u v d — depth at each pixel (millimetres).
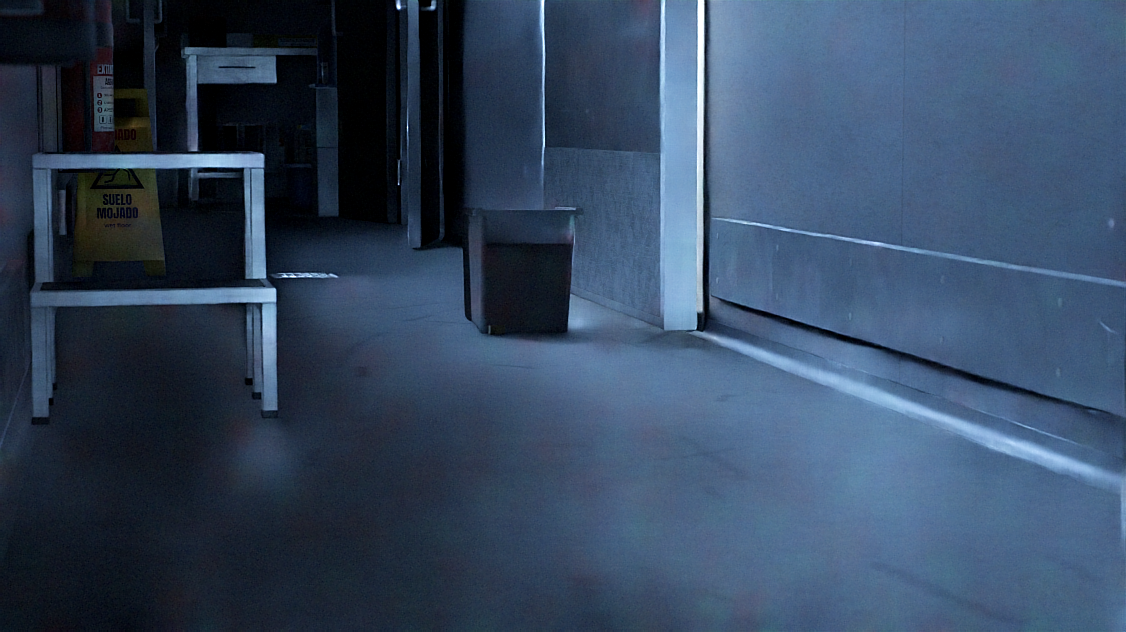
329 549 2449
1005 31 3201
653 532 2548
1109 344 2842
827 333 4033
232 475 2958
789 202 4245
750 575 2308
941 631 2055
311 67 12414
